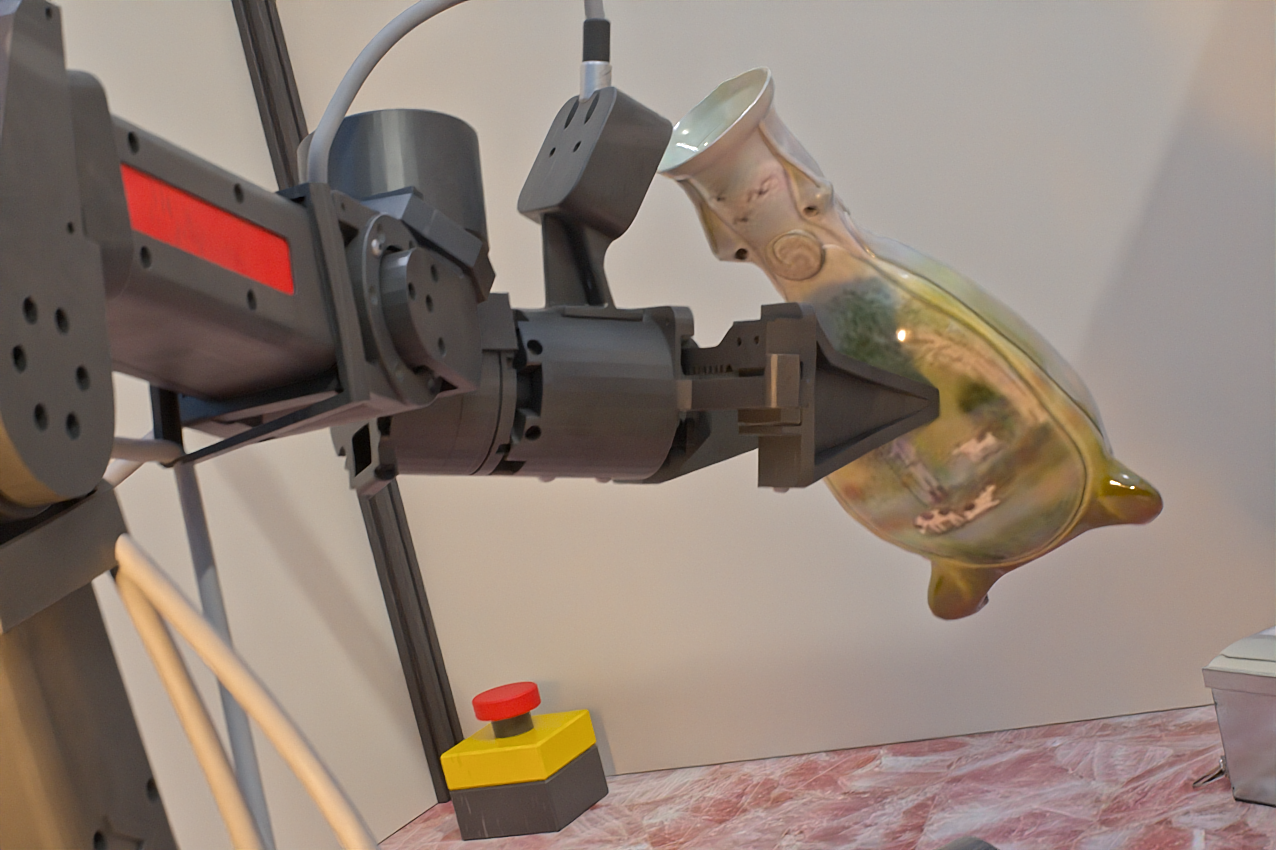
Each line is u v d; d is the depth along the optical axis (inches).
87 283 23.53
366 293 31.16
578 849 59.54
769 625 62.49
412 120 34.94
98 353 23.47
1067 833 52.03
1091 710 59.50
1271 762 49.97
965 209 58.26
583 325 35.58
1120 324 57.32
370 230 31.65
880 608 61.18
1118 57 56.07
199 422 31.19
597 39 36.38
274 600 62.03
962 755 59.39
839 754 62.06
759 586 62.39
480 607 65.78
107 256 25.28
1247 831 49.36
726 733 63.60
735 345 35.12
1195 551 57.67
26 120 23.01
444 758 62.23
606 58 36.44
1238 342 56.28
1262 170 55.27
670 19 60.27
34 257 22.68
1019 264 58.01
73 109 25.12
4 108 22.67
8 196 22.45
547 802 61.27
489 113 62.75
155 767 57.22
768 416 34.73
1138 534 58.15
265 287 28.82
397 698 65.86
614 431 35.42
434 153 34.93
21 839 22.77
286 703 61.79
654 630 63.83
